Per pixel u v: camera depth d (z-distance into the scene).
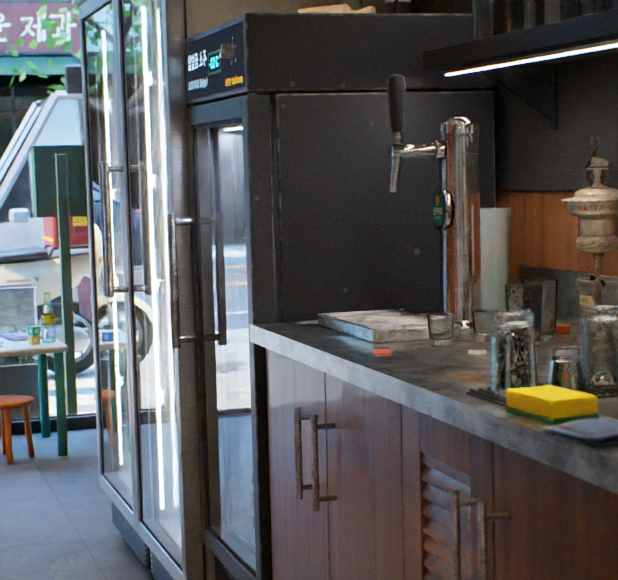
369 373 2.144
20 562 4.364
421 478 2.050
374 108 2.858
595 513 1.554
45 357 6.372
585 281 2.429
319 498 2.414
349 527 2.369
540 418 1.668
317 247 2.850
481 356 2.240
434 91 2.978
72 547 4.521
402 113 2.562
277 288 2.845
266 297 2.829
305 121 2.817
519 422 1.670
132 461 4.019
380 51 2.850
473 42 2.597
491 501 1.816
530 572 1.719
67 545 4.547
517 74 2.950
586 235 2.240
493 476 1.810
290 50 2.794
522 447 1.653
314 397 2.514
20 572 4.255
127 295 3.942
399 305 2.915
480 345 2.374
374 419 2.221
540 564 1.691
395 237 2.898
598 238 2.227
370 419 2.238
